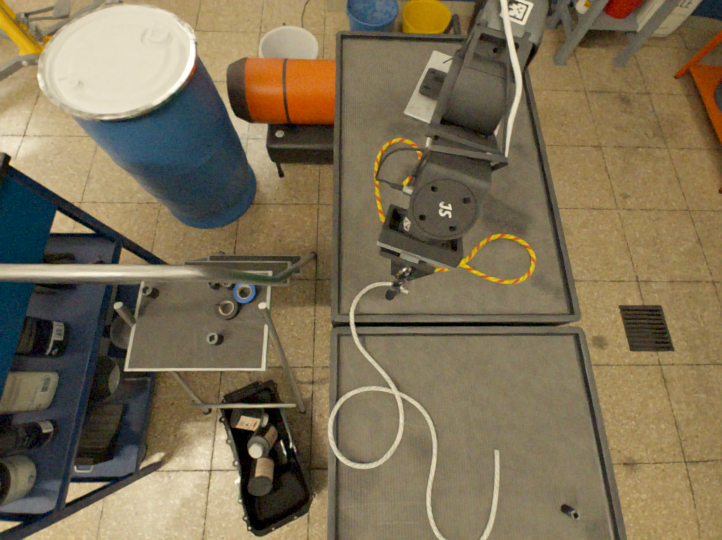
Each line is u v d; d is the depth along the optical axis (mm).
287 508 1225
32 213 760
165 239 1610
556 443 536
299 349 1476
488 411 547
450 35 786
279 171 1687
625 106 1963
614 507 500
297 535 1266
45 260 1030
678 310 1590
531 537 496
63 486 851
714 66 1952
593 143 1872
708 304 1604
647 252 1677
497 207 663
